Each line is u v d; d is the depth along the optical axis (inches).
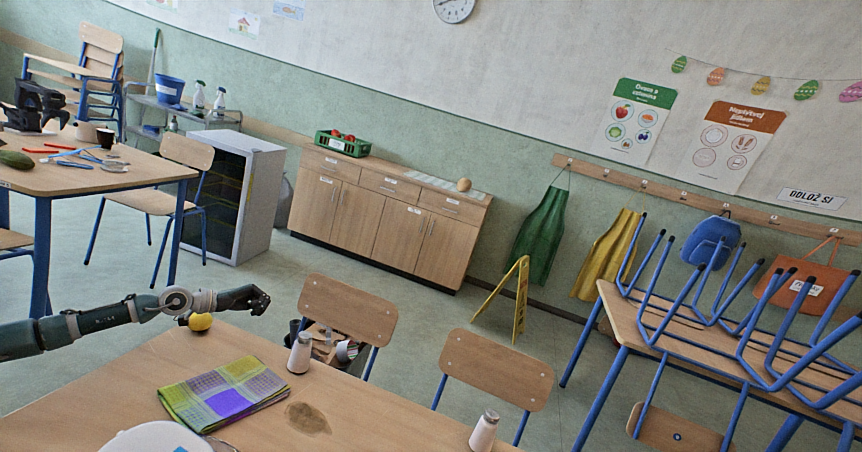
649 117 133.20
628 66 131.44
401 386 96.58
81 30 167.58
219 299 43.19
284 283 124.37
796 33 122.11
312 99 158.53
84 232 122.24
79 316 38.31
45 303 80.77
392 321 60.54
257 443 37.90
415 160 154.46
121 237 124.54
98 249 116.00
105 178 82.57
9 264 103.07
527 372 57.26
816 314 131.19
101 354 83.51
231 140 120.80
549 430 96.74
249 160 114.95
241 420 39.65
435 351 112.89
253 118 165.99
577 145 140.10
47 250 77.27
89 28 167.08
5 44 183.39
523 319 133.50
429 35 143.22
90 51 168.65
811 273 130.28
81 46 169.12
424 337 117.65
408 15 143.36
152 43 168.90
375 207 143.46
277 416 41.10
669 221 138.91
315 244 154.73
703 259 131.28
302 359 46.53
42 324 36.90
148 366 42.80
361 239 147.60
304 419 41.58
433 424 45.55
